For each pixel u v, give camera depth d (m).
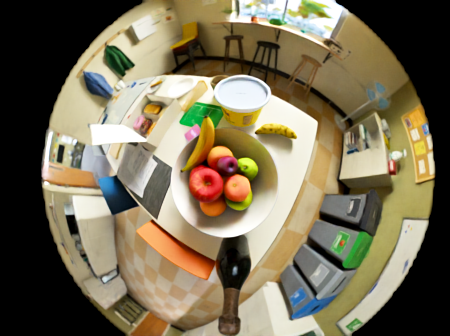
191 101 0.357
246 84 0.260
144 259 0.916
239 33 0.683
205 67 1.346
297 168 0.348
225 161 0.212
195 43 0.839
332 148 1.134
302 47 0.584
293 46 0.641
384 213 0.295
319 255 0.661
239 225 0.262
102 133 0.141
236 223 0.271
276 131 0.338
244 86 0.259
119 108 0.417
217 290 0.887
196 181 0.187
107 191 0.304
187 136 0.355
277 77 1.296
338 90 0.863
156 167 0.348
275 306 0.472
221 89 0.257
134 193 0.334
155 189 0.337
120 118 0.398
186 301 0.807
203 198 0.186
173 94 0.380
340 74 0.597
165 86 0.412
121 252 0.886
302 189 1.068
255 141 0.268
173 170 0.252
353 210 0.537
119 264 0.808
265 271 0.940
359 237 0.348
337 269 0.364
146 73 0.832
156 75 1.046
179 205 0.247
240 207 0.246
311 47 0.505
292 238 0.997
